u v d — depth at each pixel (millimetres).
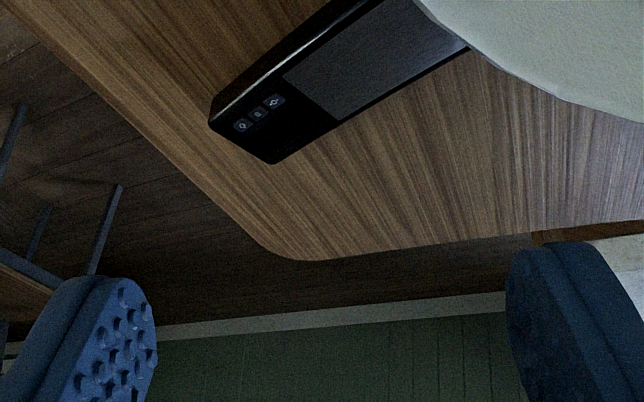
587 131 195
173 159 232
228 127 185
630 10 50
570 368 52
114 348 66
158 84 187
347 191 251
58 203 1650
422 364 2181
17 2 148
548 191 237
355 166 231
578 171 220
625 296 55
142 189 1558
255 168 237
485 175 230
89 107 1204
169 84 187
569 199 242
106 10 154
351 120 202
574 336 51
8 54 1029
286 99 170
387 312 2330
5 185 1547
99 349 62
